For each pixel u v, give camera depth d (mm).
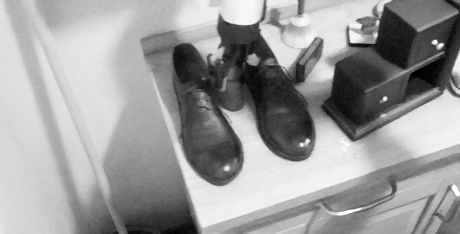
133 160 1476
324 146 1000
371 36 1165
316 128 1029
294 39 1171
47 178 1409
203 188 951
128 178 1530
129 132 1383
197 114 984
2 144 1157
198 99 987
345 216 1141
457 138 1000
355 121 1006
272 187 946
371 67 969
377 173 971
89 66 1174
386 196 1048
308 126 992
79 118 1168
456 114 1037
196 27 1175
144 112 1345
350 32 1184
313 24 1226
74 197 1511
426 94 1049
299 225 1100
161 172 1563
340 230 1200
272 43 1190
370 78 950
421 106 1054
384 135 1011
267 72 1013
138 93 1288
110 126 1342
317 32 1208
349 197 1087
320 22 1230
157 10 1124
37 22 986
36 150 1316
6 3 995
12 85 1142
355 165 969
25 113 1214
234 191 944
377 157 979
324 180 951
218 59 912
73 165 1406
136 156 1467
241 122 1046
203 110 983
